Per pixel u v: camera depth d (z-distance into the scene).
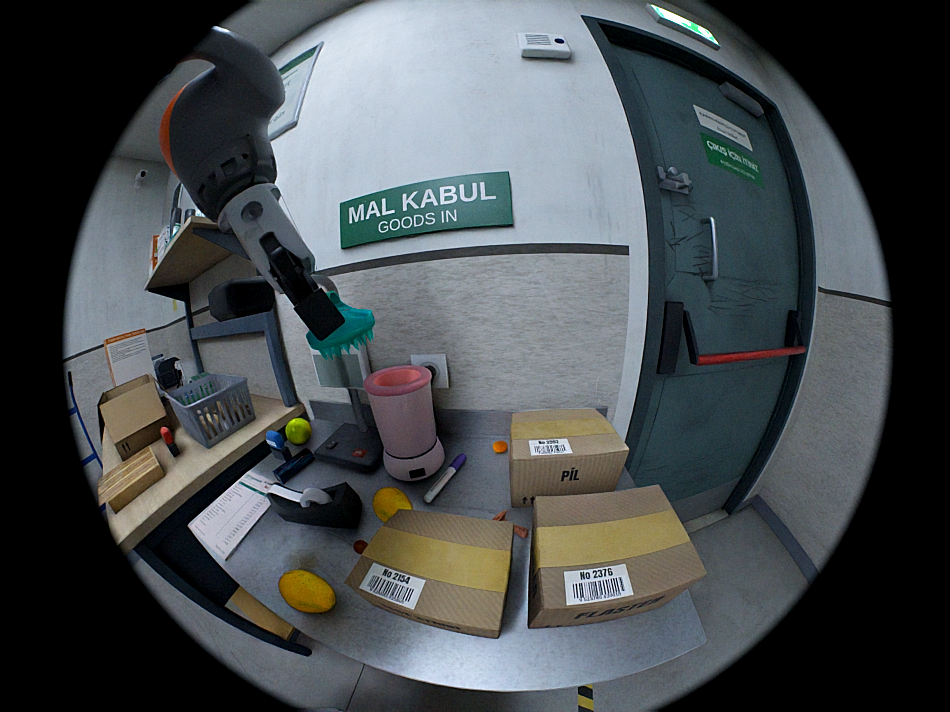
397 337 0.506
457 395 0.524
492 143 0.375
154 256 0.319
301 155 0.409
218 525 0.167
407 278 0.469
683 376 0.509
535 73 0.304
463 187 0.399
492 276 0.448
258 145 0.105
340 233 0.449
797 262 0.320
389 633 0.115
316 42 0.254
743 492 0.531
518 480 0.299
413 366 0.437
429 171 0.404
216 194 0.097
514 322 0.466
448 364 0.507
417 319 0.489
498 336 0.478
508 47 0.280
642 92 0.311
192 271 0.463
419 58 0.308
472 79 0.326
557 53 0.256
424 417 0.377
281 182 0.434
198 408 0.290
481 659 0.092
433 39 0.280
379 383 0.403
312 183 0.430
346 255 0.471
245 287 0.193
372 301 0.491
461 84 0.333
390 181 0.417
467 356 0.497
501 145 0.374
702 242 0.412
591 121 0.329
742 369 0.470
